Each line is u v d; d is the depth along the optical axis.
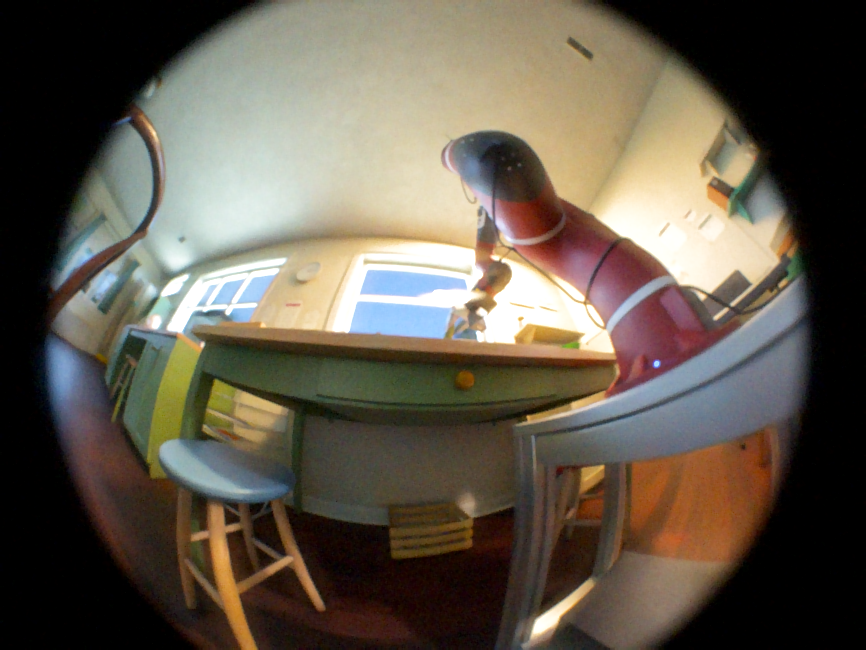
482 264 0.572
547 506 0.116
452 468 0.844
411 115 0.616
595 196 0.954
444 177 1.209
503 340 1.341
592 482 0.488
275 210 1.162
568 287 1.770
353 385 0.272
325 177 1.040
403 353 0.284
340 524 0.506
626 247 0.102
